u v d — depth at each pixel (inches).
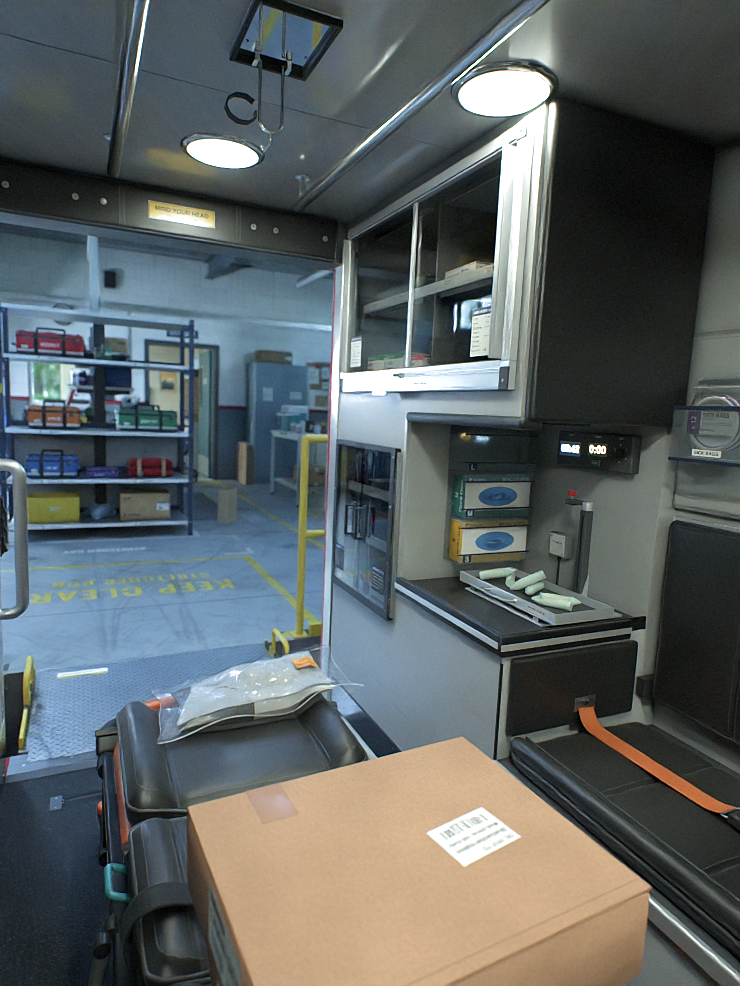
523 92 48.81
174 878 39.63
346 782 35.71
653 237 55.47
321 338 406.38
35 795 75.46
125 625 132.91
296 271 394.77
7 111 57.94
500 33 37.23
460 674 62.79
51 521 208.98
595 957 27.59
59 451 208.77
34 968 52.94
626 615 65.42
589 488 70.50
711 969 37.57
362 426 83.69
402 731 74.46
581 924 26.83
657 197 55.02
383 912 26.66
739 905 37.85
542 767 52.39
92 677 107.65
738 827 45.36
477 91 49.08
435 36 43.28
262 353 376.17
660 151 54.43
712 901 38.55
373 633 81.49
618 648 61.29
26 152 67.44
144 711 58.34
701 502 59.65
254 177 71.39
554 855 30.59
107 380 231.31
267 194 76.90
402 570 74.57
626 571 65.91
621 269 54.47
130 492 221.36
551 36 42.74
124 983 36.58
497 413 56.57
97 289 267.16
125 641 124.16
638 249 54.95
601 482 68.87
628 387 56.71
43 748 85.50
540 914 26.96
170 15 42.36
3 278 329.90
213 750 54.35
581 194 51.61
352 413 86.70
